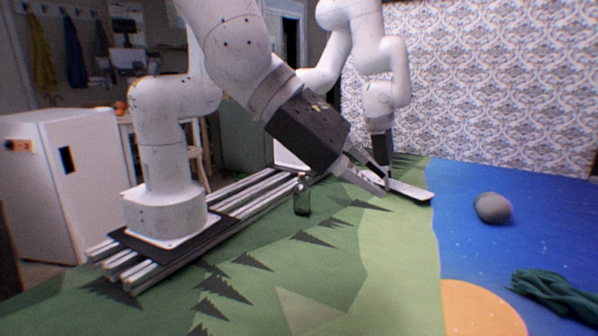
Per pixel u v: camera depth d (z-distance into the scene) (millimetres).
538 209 728
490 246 585
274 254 567
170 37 4546
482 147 1040
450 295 463
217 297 464
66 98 3583
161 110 490
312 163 348
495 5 913
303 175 687
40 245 1685
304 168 901
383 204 762
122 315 431
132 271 476
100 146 1740
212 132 2822
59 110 1798
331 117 410
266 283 493
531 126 949
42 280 1609
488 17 931
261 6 4633
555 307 419
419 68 1077
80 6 3521
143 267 489
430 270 519
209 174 3079
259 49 316
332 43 904
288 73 366
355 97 1237
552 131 924
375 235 626
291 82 365
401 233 633
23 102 3259
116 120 1846
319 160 344
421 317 424
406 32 1067
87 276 511
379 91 732
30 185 1552
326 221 684
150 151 507
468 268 523
